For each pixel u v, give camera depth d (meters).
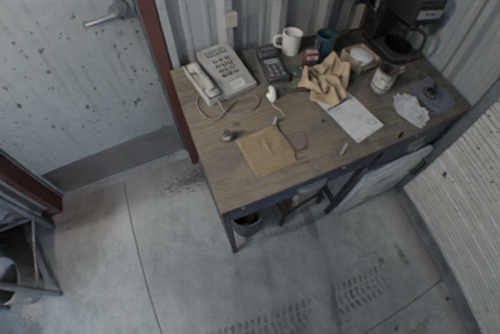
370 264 1.301
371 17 0.951
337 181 1.269
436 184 1.177
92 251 1.342
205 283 1.275
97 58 0.898
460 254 1.119
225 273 1.300
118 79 1.025
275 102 0.863
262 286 1.266
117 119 1.210
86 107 1.065
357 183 1.101
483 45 0.749
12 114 0.891
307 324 1.168
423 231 1.355
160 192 1.521
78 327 1.132
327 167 0.743
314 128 0.811
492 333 0.914
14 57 0.715
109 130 1.246
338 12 1.040
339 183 1.256
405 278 1.251
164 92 1.179
